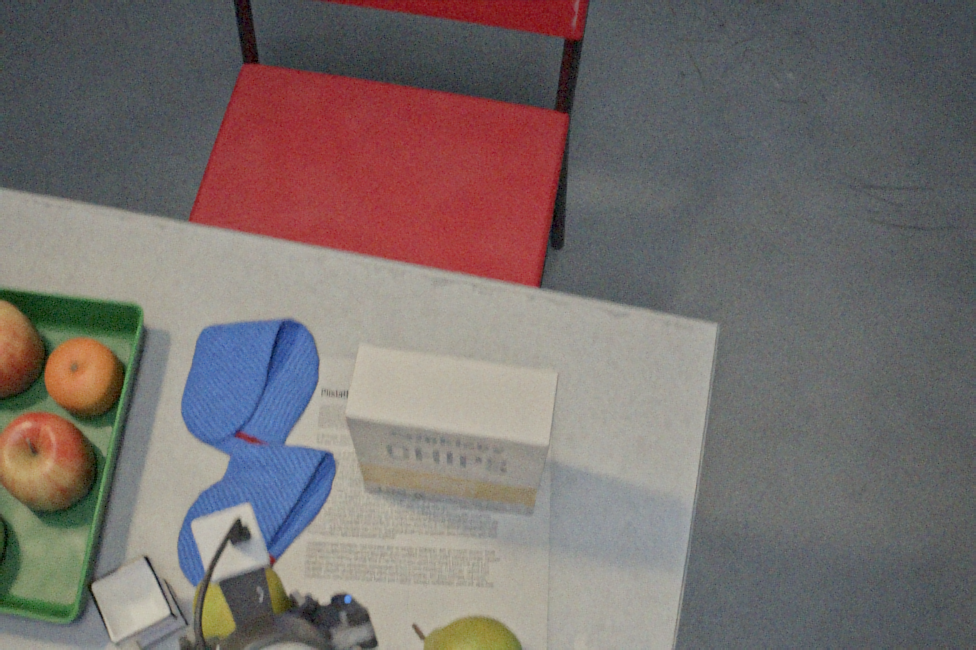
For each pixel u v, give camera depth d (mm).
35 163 1839
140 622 782
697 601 1584
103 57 1933
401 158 1328
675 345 927
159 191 1824
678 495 875
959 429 1704
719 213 1844
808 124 1925
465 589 839
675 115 1920
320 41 1958
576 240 1813
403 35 1969
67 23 1963
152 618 780
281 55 1943
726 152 1893
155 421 883
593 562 851
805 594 1592
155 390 894
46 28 1958
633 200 1848
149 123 1878
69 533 840
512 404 709
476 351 918
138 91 1904
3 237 945
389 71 1936
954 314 1786
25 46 1940
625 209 1840
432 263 1273
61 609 813
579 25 1220
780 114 1931
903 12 2043
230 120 1343
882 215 1856
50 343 904
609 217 1833
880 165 1897
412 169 1322
